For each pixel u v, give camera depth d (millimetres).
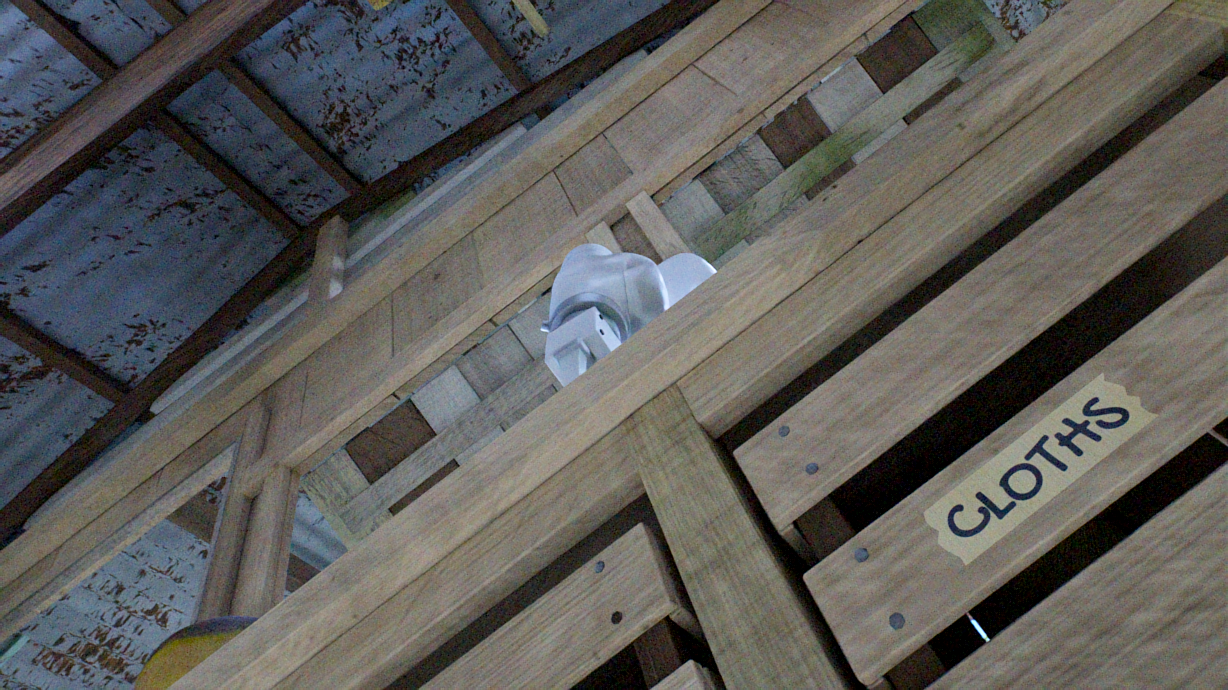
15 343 2188
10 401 2253
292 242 2501
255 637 491
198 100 2358
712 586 367
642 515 527
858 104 1615
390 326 1832
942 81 1591
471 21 2200
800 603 344
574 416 474
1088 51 474
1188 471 710
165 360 2366
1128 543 283
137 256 2358
